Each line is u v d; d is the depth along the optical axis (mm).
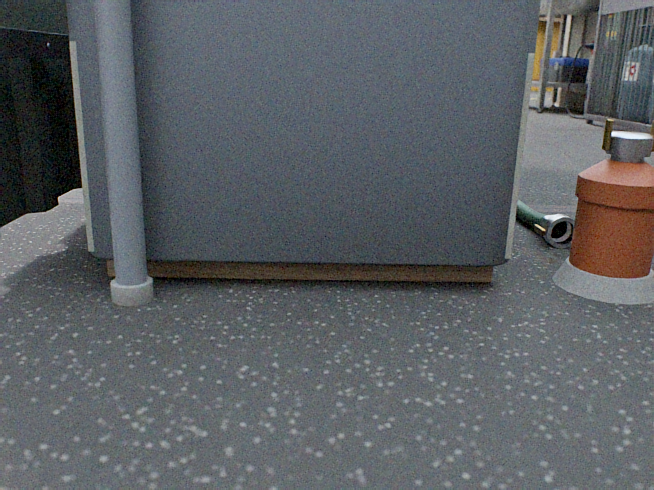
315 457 476
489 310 775
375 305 782
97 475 448
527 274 916
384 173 773
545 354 659
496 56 733
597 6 4217
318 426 517
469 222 794
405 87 742
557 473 463
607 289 815
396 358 642
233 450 482
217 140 756
